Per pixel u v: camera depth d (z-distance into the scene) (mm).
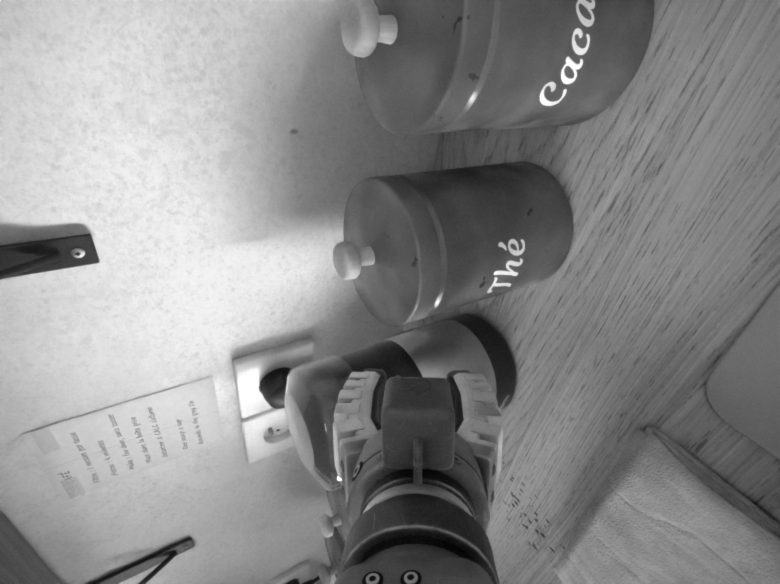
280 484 580
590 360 297
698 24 203
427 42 176
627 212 252
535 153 298
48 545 422
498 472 182
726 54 197
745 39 190
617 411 287
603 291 277
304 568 757
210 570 613
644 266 250
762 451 220
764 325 200
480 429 180
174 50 251
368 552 122
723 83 200
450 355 335
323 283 416
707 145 210
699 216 220
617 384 283
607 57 209
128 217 290
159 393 386
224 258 345
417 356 328
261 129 303
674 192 228
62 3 217
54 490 388
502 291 285
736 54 194
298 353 436
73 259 281
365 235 260
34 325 298
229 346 399
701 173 215
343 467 165
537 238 266
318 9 278
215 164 300
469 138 350
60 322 306
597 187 264
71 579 468
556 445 342
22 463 355
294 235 368
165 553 522
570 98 219
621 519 278
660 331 250
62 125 244
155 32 242
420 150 386
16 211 256
